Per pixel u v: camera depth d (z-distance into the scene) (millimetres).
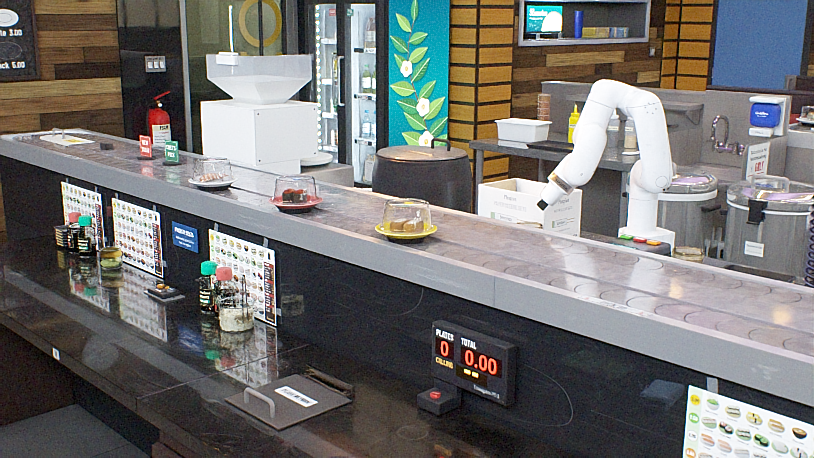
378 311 2154
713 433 1533
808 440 1412
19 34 5304
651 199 2453
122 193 3052
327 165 3670
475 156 6619
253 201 2558
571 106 4988
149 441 3213
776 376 1424
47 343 2359
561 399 1781
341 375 2145
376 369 2195
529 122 4803
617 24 8304
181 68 6109
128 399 2043
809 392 1389
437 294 1994
